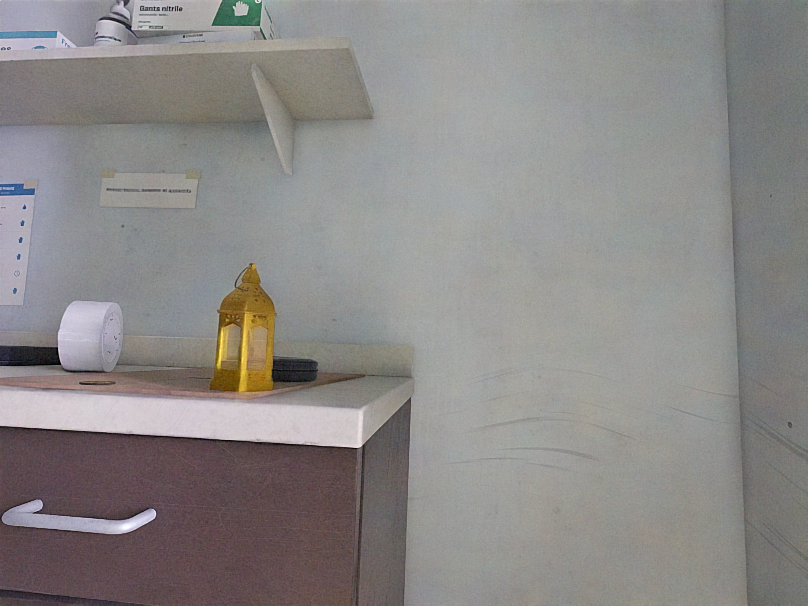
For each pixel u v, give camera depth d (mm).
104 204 969
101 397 393
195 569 388
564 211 866
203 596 384
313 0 972
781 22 716
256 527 386
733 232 827
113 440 408
